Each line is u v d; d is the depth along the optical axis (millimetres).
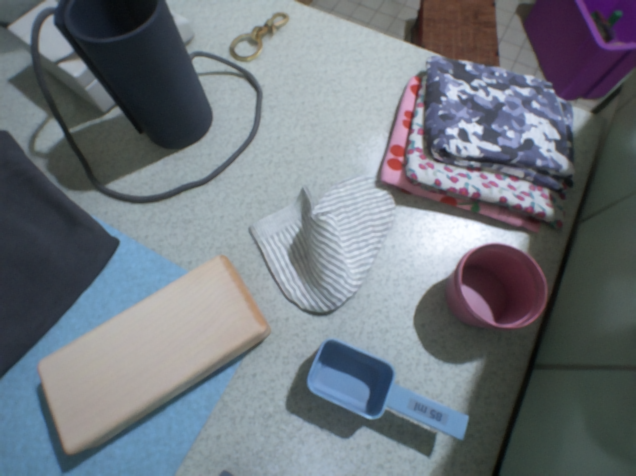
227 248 334
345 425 278
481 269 317
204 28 442
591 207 326
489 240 331
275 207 349
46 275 317
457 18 1425
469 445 271
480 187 319
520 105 357
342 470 267
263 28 427
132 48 260
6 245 328
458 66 387
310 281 308
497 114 352
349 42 427
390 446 272
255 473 267
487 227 336
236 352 280
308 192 328
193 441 273
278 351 300
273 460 270
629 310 219
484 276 315
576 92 1446
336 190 348
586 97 1483
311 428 278
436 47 1367
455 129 339
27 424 279
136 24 318
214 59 398
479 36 1378
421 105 361
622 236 261
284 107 393
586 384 222
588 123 377
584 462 195
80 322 308
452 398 283
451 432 245
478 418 277
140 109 318
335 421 279
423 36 1384
